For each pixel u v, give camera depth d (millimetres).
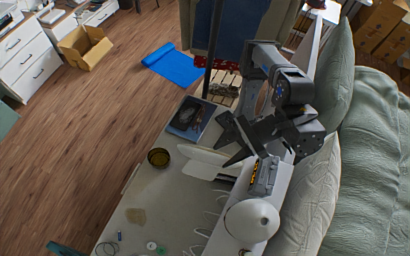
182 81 1943
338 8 1696
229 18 800
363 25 2098
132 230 726
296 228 531
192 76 1978
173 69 2005
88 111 1748
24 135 1596
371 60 2360
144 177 824
